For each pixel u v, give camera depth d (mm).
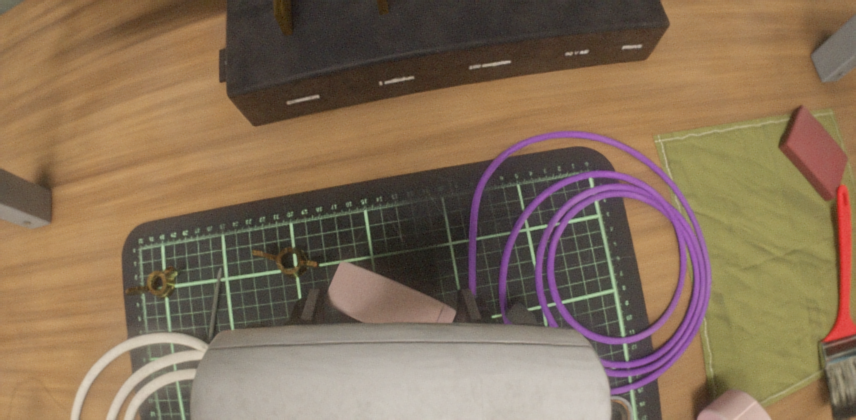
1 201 272
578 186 325
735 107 340
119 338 312
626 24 298
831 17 364
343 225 325
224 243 324
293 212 328
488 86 348
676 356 292
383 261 318
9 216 295
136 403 291
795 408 279
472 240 314
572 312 306
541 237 318
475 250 314
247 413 62
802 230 311
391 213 325
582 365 69
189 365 304
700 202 322
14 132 361
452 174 330
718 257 311
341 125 345
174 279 319
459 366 67
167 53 368
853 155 326
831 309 294
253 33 305
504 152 328
